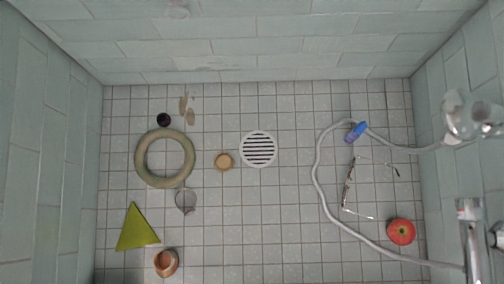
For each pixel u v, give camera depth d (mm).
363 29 858
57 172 878
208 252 1063
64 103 917
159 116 1121
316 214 1083
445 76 938
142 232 1066
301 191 1095
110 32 840
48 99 848
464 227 720
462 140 594
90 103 1059
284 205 1087
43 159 822
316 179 1092
